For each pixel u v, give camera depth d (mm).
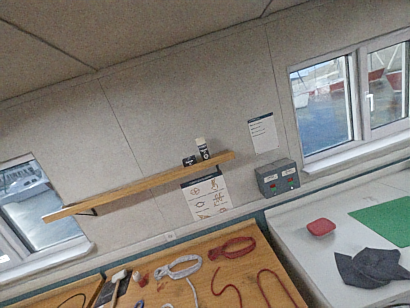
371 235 854
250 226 1210
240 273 896
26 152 960
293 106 1063
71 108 929
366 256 759
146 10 591
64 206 956
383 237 825
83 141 979
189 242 1193
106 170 1036
